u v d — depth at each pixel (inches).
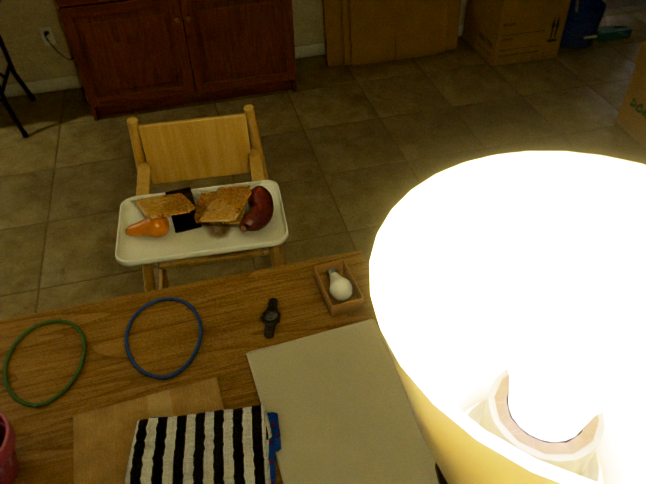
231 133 74.16
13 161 127.67
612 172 8.77
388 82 149.78
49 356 52.74
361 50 154.96
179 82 137.67
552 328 6.52
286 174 122.13
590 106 139.21
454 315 9.74
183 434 45.97
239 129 73.98
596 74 150.53
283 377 50.31
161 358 52.32
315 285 58.36
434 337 9.48
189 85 138.42
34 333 54.69
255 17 131.96
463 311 9.82
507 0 143.67
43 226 111.72
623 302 6.15
